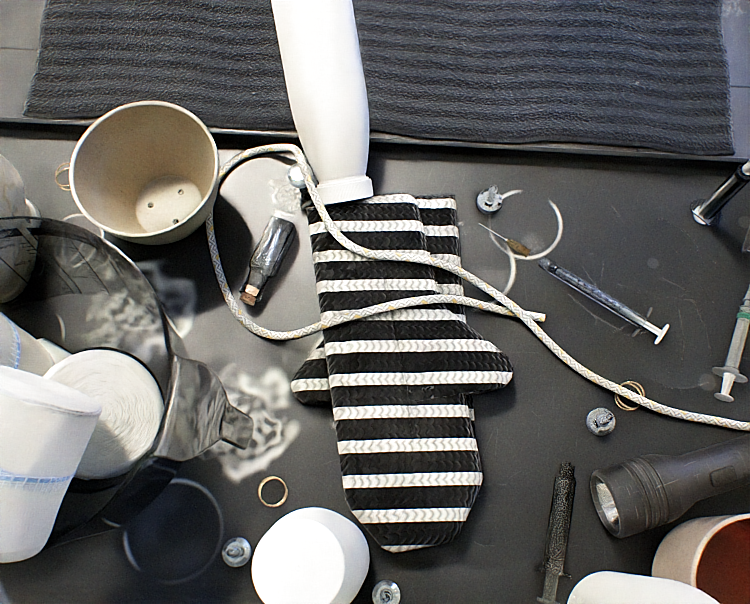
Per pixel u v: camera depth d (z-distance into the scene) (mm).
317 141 555
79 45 1340
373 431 524
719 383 559
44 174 612
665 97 1301
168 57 1333
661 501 494
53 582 524
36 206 604
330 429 552
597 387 559
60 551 530
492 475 541
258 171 611
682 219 596
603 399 556
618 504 492
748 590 517
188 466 545
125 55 1335
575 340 569
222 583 523
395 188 605
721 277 582
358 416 527
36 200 605
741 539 524
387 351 538
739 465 509
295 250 591
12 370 400
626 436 548
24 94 1322
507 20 1346
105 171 570
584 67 1320
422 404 529
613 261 586
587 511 534
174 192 601
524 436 549
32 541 365
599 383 551
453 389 532
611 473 505
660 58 1323
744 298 570
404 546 505
